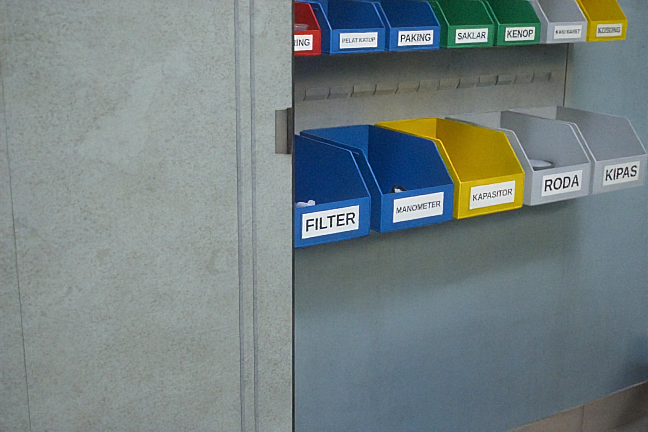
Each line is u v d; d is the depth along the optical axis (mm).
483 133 1664
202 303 1070
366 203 1415
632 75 2099
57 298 970
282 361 1154
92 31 929
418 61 1729
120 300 1011
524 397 2135
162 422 1075
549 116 1940
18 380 966
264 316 1123
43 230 945
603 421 2317
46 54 908
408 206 1462
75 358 996
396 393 1903
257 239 1093
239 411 1133
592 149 1881
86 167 956
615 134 1828
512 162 1613
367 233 1431
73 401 1006
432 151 1539
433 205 1491
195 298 1063
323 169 1513
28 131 915
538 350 2126
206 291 1070
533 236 2032
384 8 1629
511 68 1867
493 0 1730
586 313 2195
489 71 1835
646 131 2171
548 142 1763
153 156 995
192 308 1064
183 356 1072
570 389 2225
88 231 973
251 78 1040
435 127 1771
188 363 1077
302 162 1565
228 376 1113
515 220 1988
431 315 1910
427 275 1879
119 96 959
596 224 2144
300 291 1708
